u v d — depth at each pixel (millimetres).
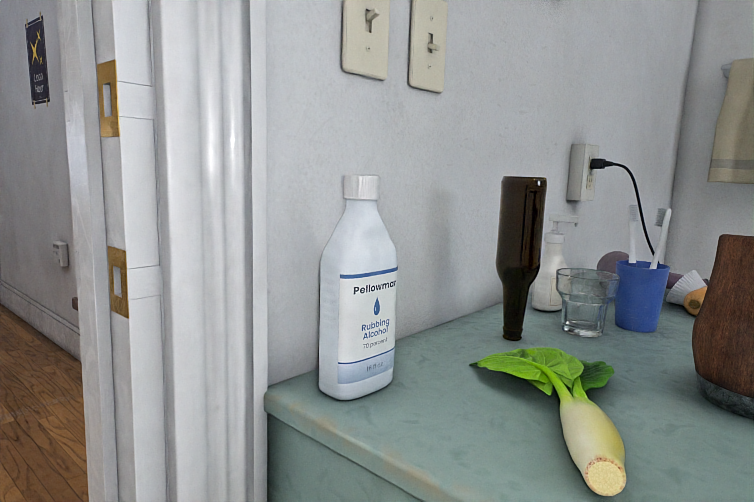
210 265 463
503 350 672
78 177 439
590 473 366
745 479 403
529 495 372
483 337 722
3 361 2659
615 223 1376
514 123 884
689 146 1766
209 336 473
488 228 864
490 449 431
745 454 440
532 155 952
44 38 2597
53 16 2486
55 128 2634
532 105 925
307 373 576
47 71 2621
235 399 502
